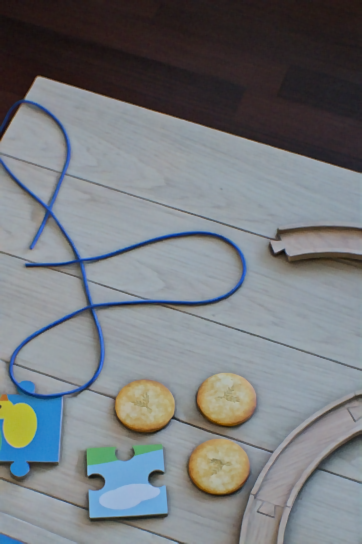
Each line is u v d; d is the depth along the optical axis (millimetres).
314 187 1632
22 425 1456
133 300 1547
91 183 1632
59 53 2476
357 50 2488
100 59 2470
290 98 2427
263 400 1482
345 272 1570
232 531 1403
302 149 2368
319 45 2493
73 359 1506
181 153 1656
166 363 1505
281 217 1609
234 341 1520
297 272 1569
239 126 2393
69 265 1570
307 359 1510
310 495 1425
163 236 1588
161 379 1494
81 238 1590
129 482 1424
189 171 1642
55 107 1691
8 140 1664
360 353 1514
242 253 1578
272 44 2493
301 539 1400
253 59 2474
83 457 1445
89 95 1702
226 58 2474
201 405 1470
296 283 1561
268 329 1529
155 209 1613
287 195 1626
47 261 1573
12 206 1613
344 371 1502
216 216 1608
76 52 2478
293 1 2549
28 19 2518
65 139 1666
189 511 1414
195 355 1511
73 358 1507
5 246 1583
